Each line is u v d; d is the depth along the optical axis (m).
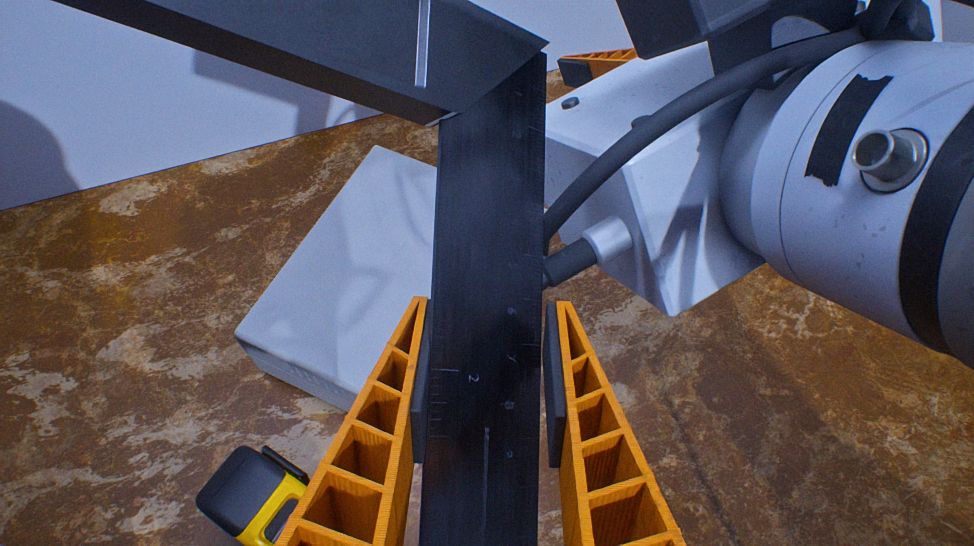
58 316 0.504
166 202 0.560
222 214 0.554
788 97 0.153
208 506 0.364
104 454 0.450
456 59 0.134
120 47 0.475
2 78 0.465
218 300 0.511
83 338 0.495
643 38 0.162
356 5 0.122
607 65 0.303
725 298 0.511
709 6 0.138
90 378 0.478
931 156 0.119
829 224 0.139
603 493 0.099
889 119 0.129
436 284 0.130
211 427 0.459
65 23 0.449
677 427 0.458
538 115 0.155
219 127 0.562
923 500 0.433
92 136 0.527
